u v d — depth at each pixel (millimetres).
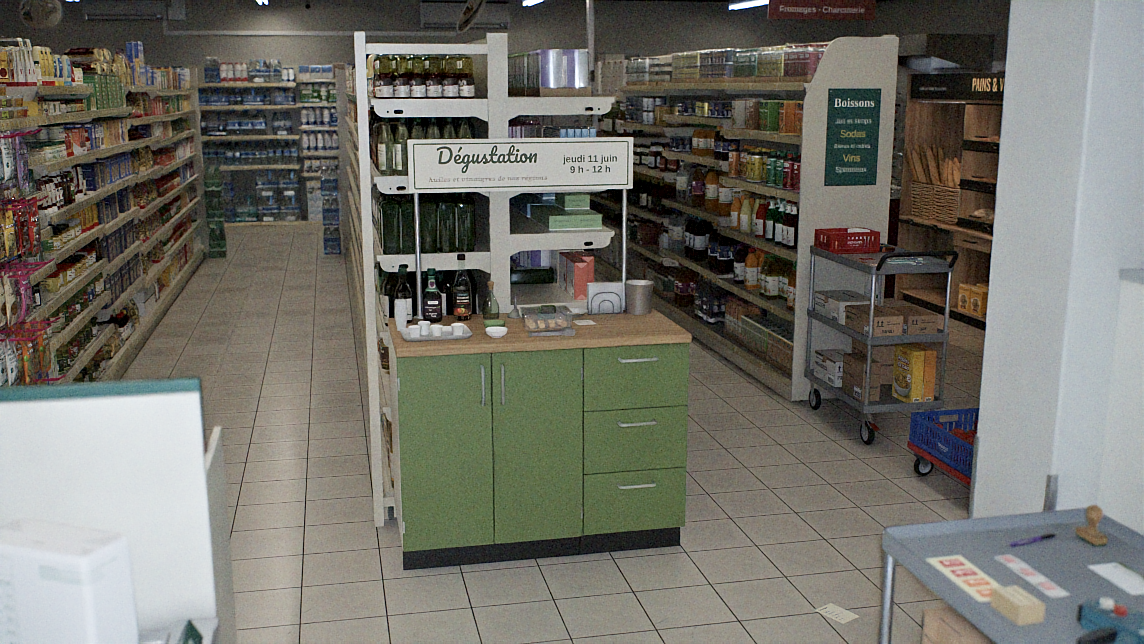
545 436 4224
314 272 11114
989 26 12757
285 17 14205
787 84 6356
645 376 4258
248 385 6929
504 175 4471
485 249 4694
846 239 6057
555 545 4393
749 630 3805
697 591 4100
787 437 5890
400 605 3993
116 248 7344
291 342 8088
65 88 5929
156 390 1953
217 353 7759
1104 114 2247
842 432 5972
